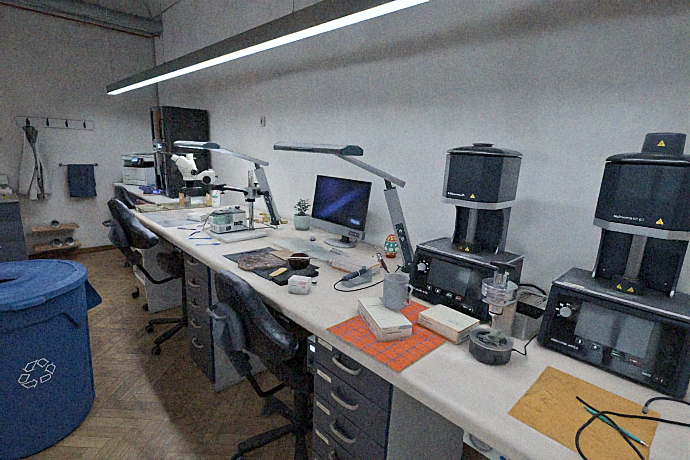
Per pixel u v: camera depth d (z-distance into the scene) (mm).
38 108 4273
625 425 885
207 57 2269
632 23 1323
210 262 1973
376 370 1118
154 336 2920
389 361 1104
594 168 1465
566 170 1539
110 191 4953
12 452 1739
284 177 3089
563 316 1186
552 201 1594
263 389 2354
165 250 3253
